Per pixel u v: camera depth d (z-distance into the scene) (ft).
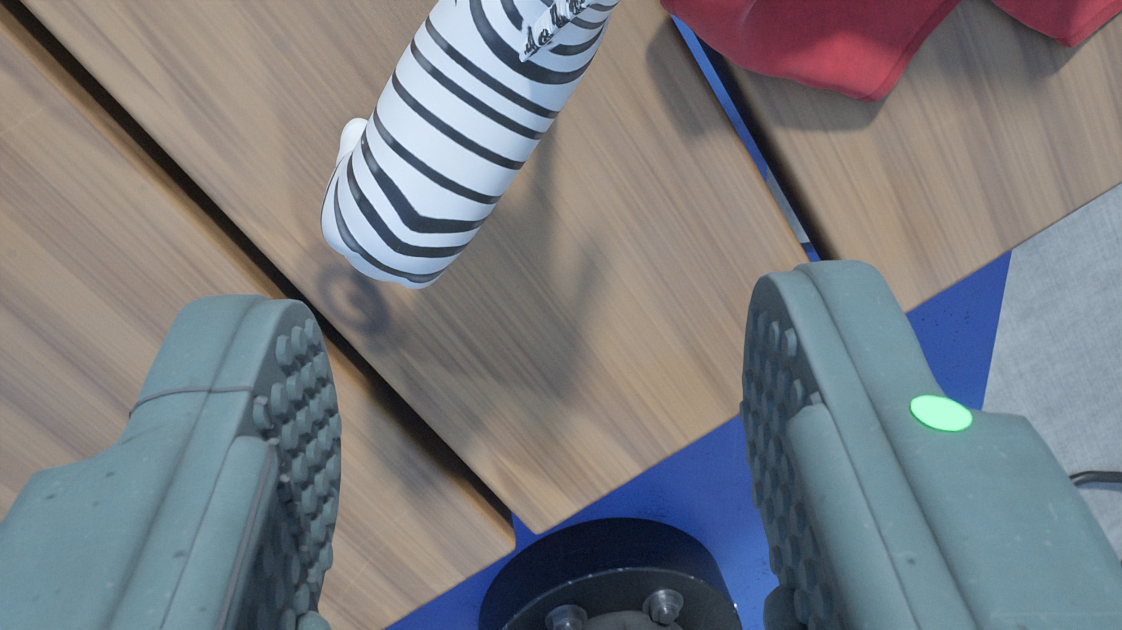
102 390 0.945
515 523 1.873
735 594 2.074
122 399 0.954
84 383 0.939
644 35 0.850
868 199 0.971
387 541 1.101
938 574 0.184
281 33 0.802
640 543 1.845
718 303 1.006
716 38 0.806
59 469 0.218
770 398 0.285
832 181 0.954
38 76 0.790
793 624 0.261
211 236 0.889
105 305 0.901
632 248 0.957
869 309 0.255
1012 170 0.980
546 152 0.892
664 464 1.856
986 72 0.920
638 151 0.905
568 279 0.964
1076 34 0.894
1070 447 4.618
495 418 1.037
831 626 0.234
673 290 0.990
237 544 0.205
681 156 0.915
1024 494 0.197
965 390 1.880
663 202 0.937
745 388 0.317
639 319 1.001
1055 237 3.978
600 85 0.867
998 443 0.210
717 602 1.860
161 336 0.926
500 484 1.084
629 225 0.944
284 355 0.266
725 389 1.065
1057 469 0.204
